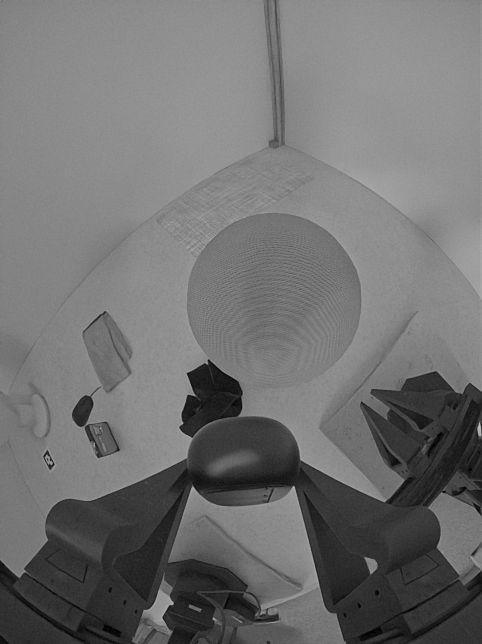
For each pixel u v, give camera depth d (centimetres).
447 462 10.3
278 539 30.9
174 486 6.6
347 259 14.2
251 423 7.3
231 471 5.9
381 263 42.7
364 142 36.5
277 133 52.9
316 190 50.4
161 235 52.3
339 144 43.3
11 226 24.0
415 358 35.0
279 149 57.8
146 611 22.3
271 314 12.6
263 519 32.7
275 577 26.2
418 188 34.7
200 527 31.9
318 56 17.1
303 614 62.0
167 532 5.6
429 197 33.7
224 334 14.2
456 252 36.9
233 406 37.8
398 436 13.4
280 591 24.2
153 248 51.4
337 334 13.8
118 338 44.7
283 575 27.3
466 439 9.5
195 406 39.4
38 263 37.0
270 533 31.5
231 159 55.6
